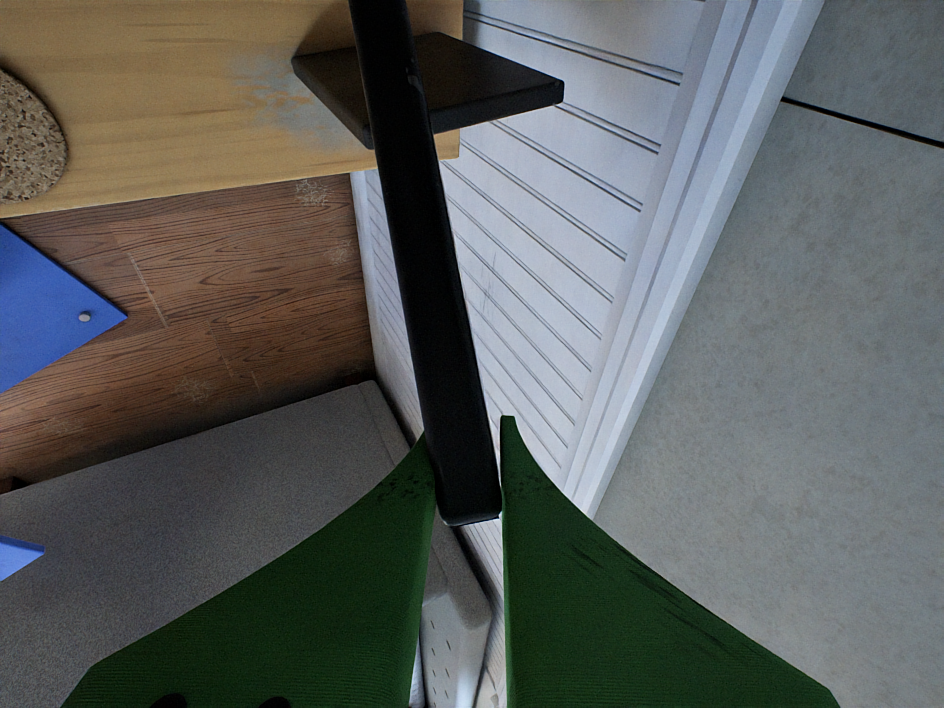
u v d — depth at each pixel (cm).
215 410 124.5
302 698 5.5
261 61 36.3
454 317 10.1
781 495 30.5
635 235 34.2
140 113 34.8
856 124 21.4
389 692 5.7
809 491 28.6
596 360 42.7
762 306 27.9
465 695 126.2
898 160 20.5
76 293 90.4
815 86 22.4
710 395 33.3
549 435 55.7
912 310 21.5
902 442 23.4
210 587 91.4
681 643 6.2
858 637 28.5
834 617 29.5
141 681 5.7
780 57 22.0
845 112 21.7
